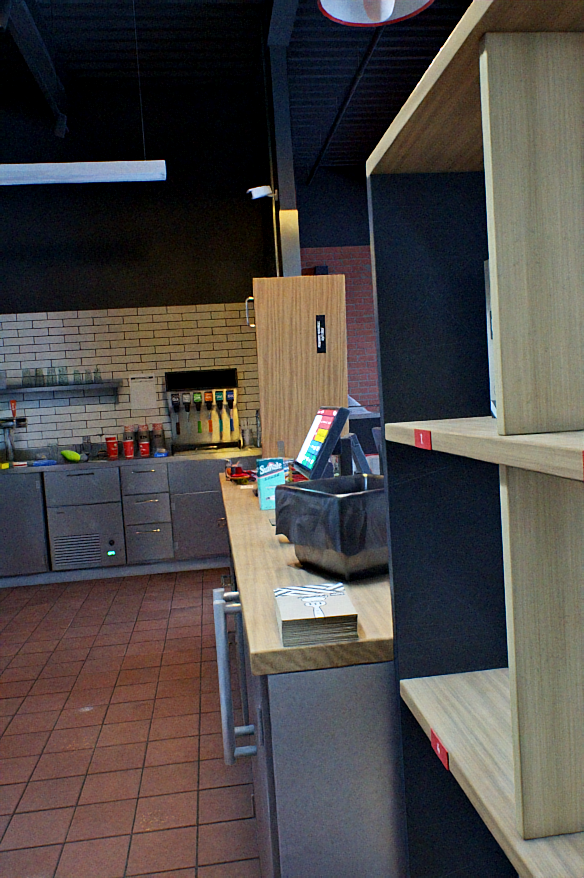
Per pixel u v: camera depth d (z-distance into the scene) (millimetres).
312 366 3796
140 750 2714
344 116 6806
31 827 2256
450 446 780
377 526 1445
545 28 646
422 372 1070
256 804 1775
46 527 5428
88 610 4644
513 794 767
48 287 5929
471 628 1100
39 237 5900
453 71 722
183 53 5415
